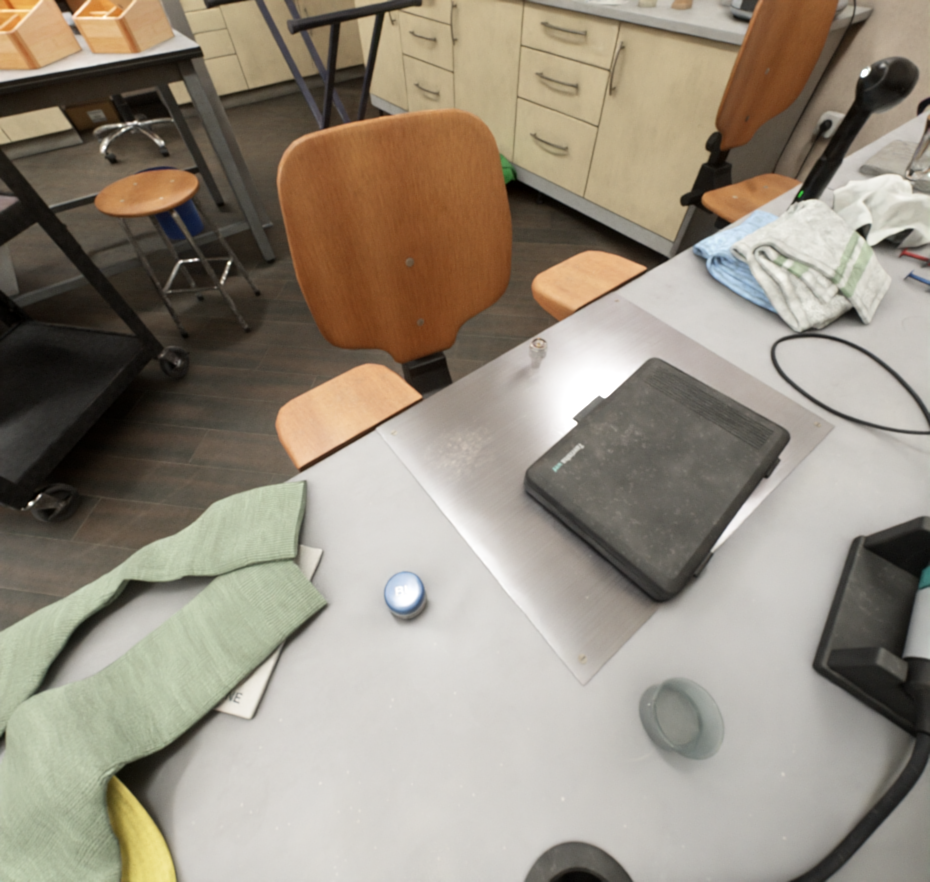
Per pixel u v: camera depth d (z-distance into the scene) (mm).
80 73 1276
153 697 273
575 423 411
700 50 1393
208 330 1761
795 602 311
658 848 235
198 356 1669
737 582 320
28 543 1217
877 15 1447
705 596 314
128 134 3081
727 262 533
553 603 313
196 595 322
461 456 391
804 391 426
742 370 449
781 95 1289
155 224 1566
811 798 247
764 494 362
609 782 252
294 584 311
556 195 2185
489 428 410
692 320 500
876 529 343
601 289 529
